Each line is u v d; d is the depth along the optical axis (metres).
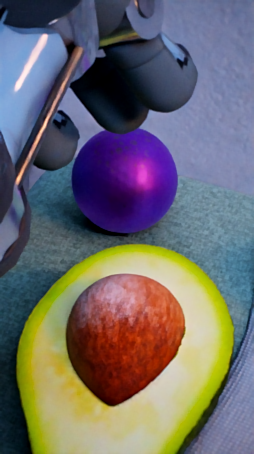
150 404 0.249
